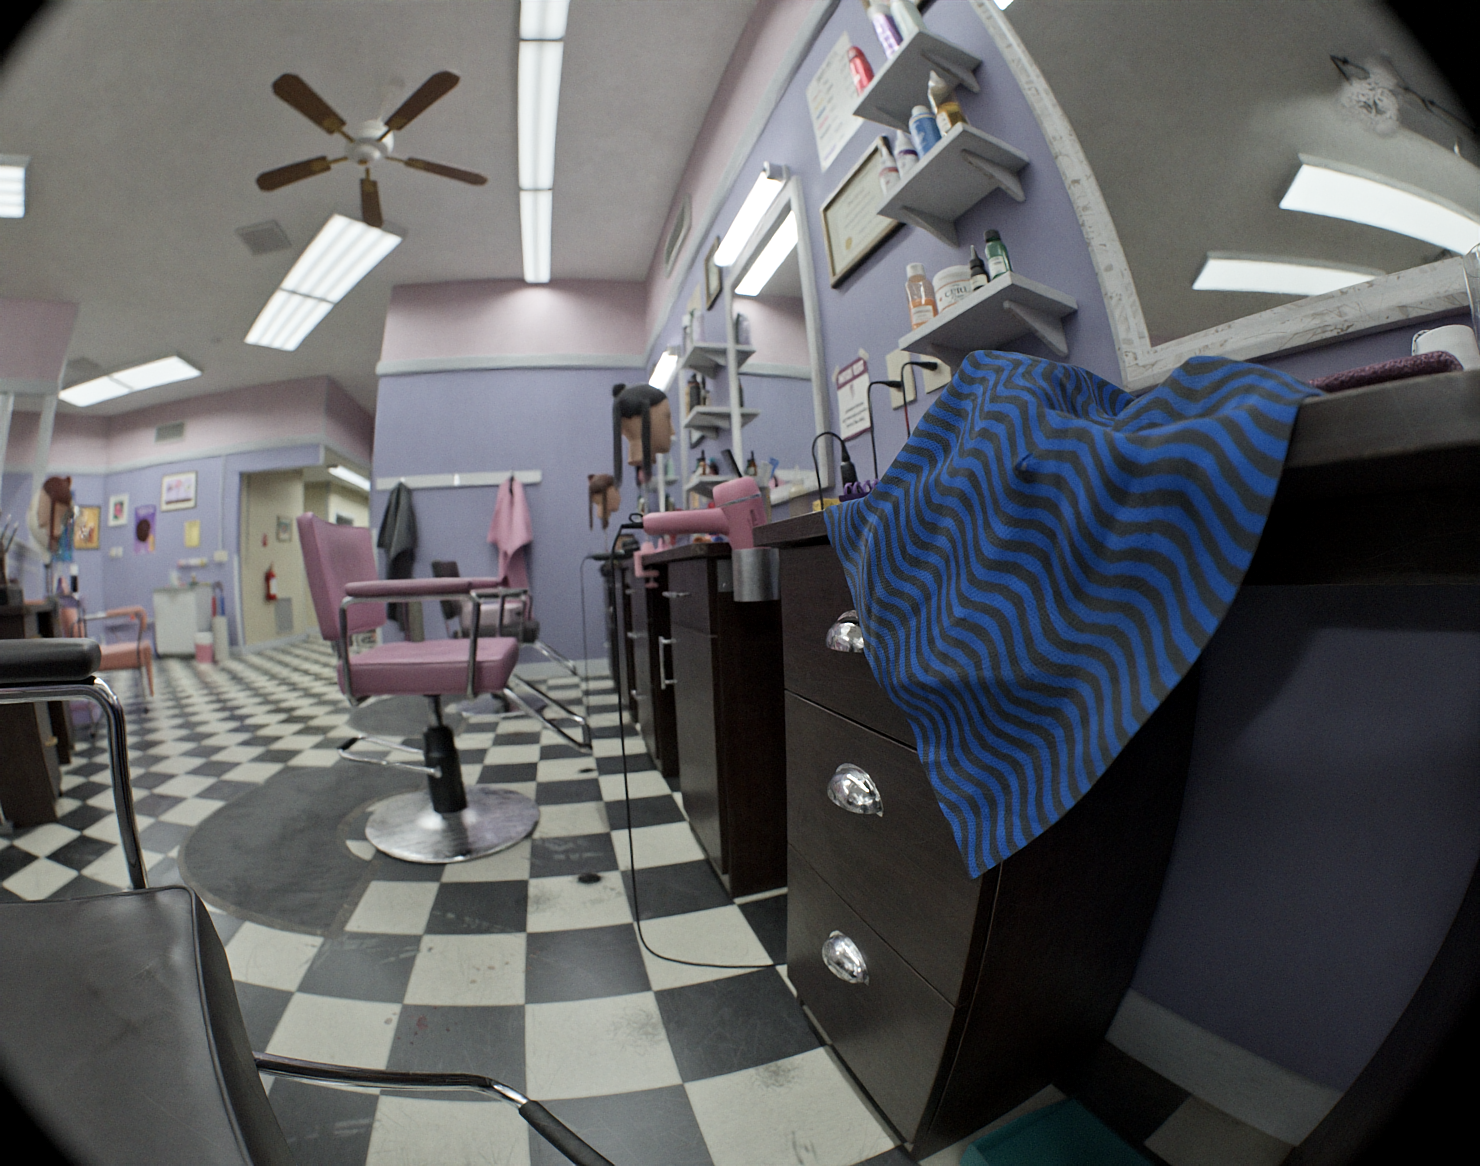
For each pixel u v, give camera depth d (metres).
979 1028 0.351
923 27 0.587
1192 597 0.169
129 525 4.097
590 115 2.180
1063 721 0.244
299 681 3.480
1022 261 0.685
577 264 3.798
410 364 3.628
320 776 1.648
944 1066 0.344
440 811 1.393
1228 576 0.150
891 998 0.437
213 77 0.949
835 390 1.331
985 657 0.289
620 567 2.582
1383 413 0.077
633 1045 0.628
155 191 1.413
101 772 1.123
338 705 2.826
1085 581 0.235
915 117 0.666
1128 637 0.207
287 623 5.879
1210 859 0.407
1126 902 0.414
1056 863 0.367
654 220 3.300
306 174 1.574
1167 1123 0.236
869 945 0.491
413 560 3.666
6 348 1.191
